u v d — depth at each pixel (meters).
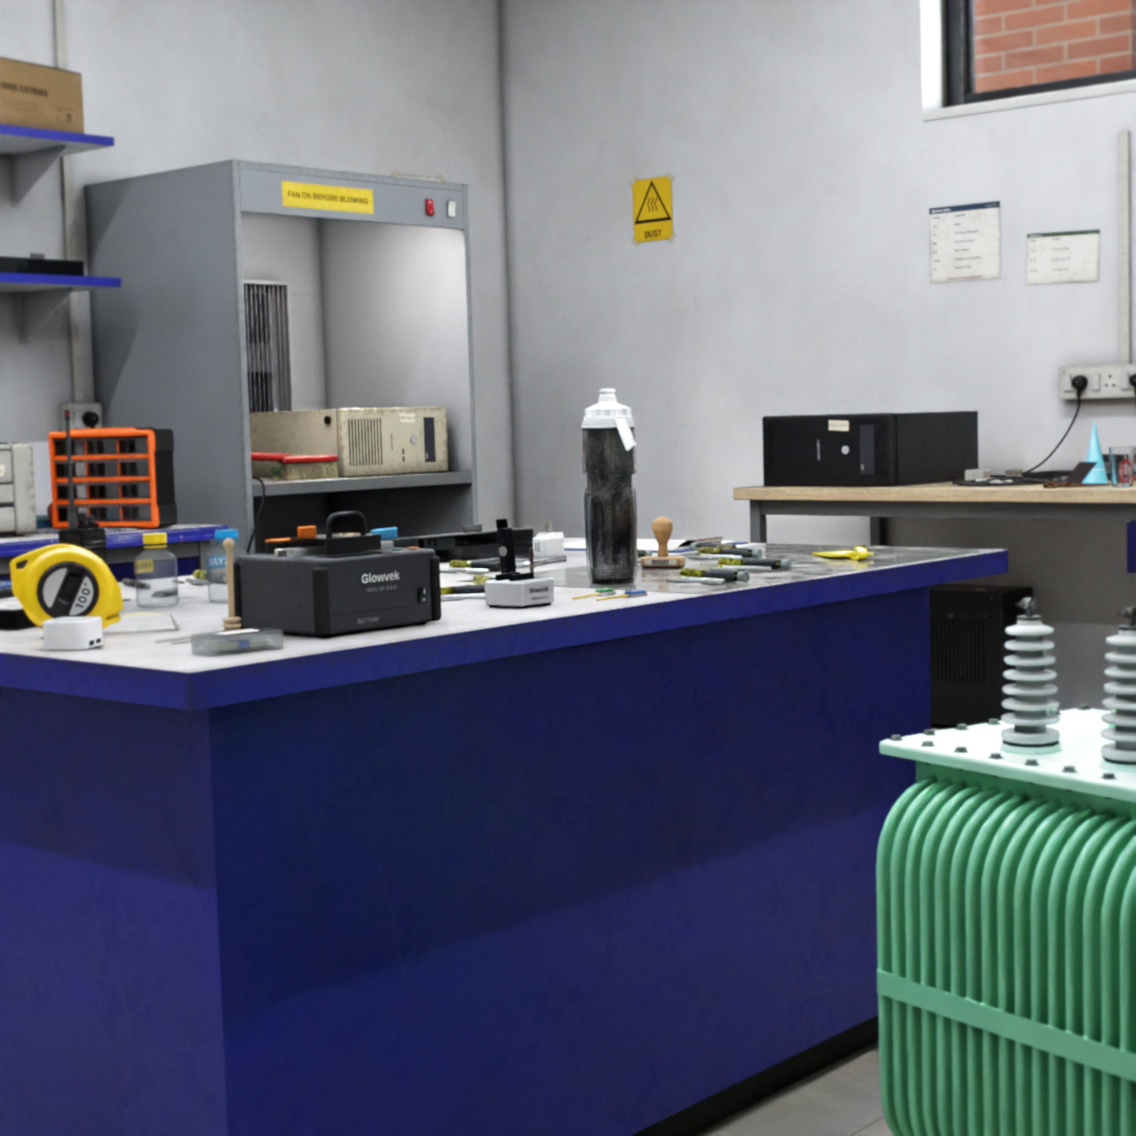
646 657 2.414
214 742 1.888
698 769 2.506
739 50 5.377
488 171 5.948
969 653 4.755
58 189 4.759
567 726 2.300
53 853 2.085
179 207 4.564
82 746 2.032
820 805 2.734
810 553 2.982
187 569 4.350
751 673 2.592
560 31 5.808
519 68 5.930
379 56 5.579
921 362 5.070
